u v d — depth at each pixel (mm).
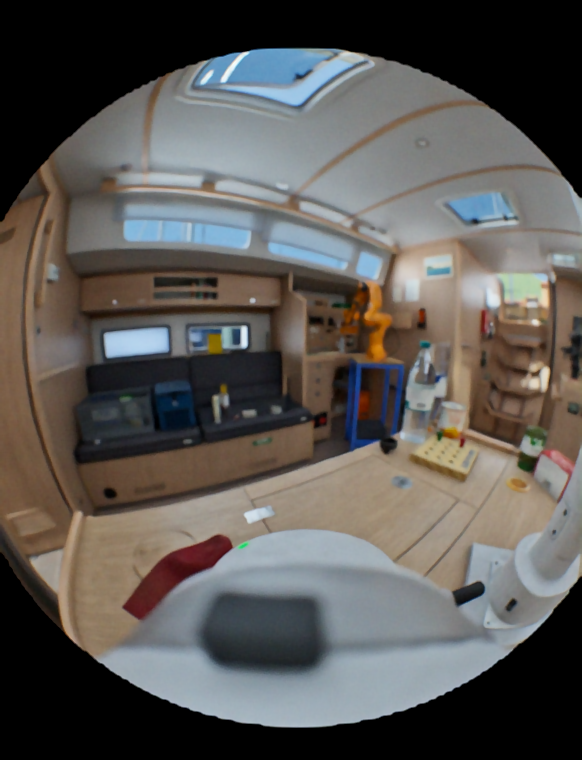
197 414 1671
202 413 1671
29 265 480
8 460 480
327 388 2108
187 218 1139
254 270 1745
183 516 366
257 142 694
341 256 1876
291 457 1778
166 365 1650
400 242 1848
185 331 1908
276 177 999
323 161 850
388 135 590
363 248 1927
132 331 1648
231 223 1297
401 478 490
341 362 2132
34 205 337
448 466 479
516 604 103
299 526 364
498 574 172
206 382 1838
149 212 996
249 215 1317
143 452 1186
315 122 567
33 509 563
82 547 230
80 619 100
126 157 555
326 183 1056
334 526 362
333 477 509
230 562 60
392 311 2304
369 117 497
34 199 311
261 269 1739
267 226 1426
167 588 216
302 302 1749
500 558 213
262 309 2222
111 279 1279
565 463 302
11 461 496
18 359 534
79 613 109
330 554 58
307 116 523
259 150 755
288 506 415
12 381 515
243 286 1826
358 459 585
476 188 777
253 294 1887
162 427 1305
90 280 1190
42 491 630
